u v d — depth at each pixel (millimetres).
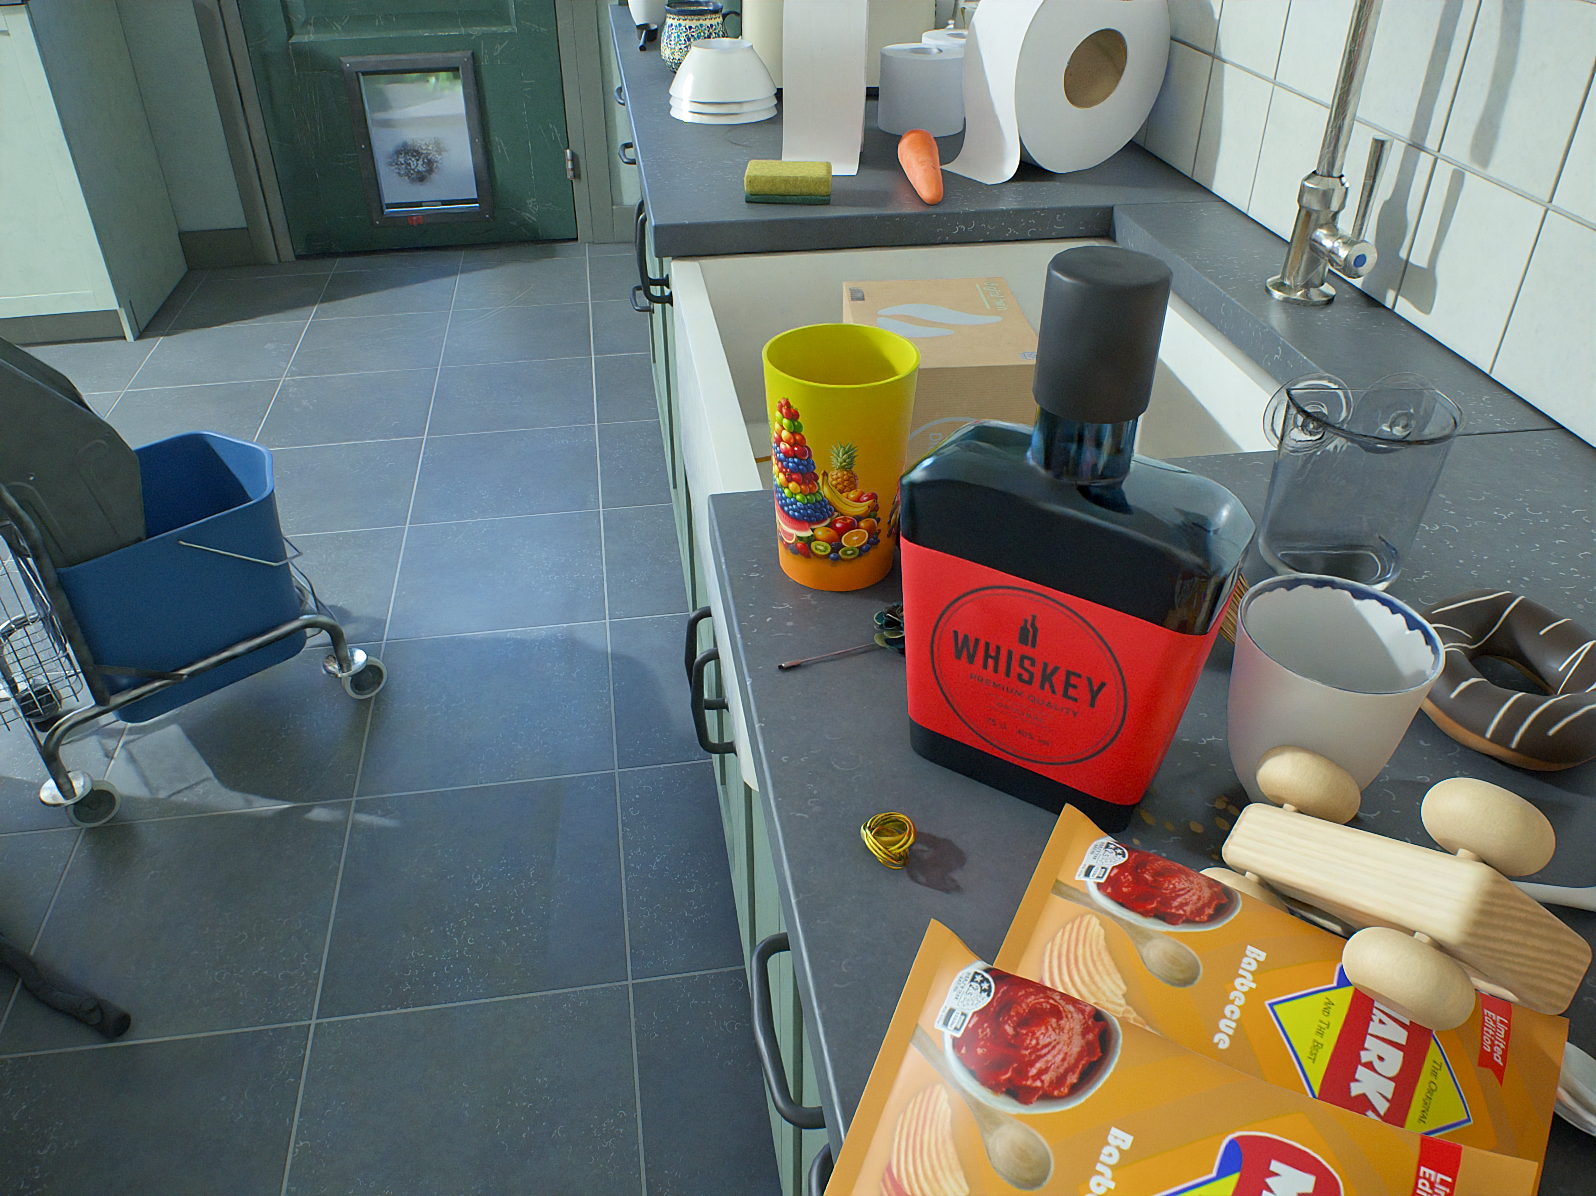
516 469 2610
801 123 1306
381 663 1955
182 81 3372
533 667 2038
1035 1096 336
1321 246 960
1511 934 346
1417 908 357
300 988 1494
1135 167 1350
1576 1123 380
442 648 2080
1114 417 411
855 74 1261
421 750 1863
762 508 715
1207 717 560
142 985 1491
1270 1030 363
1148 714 452
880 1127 360
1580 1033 416
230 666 1791
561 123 3632
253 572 1746
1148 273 392
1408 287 965
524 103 3579
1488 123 854
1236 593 603
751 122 1506
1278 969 378
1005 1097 338
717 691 1475
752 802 1171
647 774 1824
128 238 3211
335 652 1890
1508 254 849
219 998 1478
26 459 1482
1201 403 1047
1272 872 422
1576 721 508
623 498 2509
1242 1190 311
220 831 1715
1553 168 798
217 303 3431
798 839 495
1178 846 492
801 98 1283
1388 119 966
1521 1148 359
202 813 1745
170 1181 1278
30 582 1659
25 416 1459
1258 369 976
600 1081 1393
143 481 1852
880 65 1445
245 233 3636
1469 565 670
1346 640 501
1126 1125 326
